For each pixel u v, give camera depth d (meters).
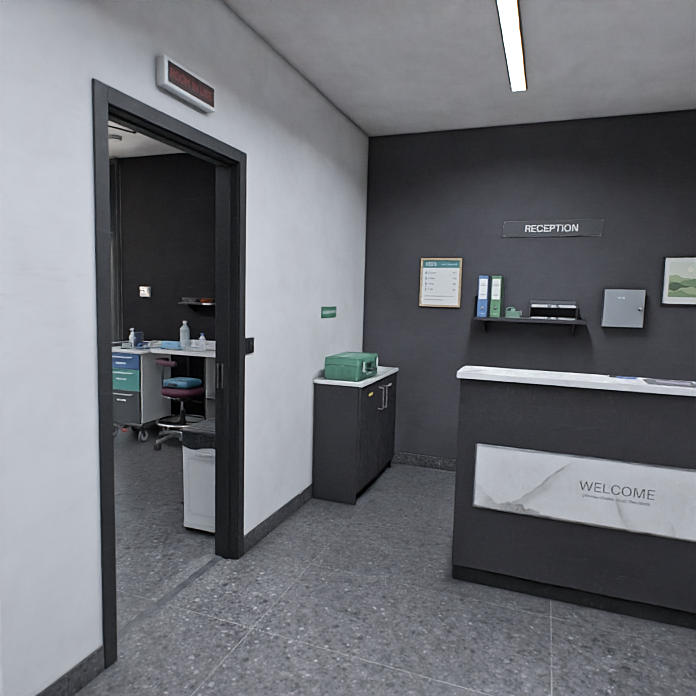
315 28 2.655
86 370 1.837
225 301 2.710
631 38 2.670
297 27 2.650
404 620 2.344
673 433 2.277
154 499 3.632
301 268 3.379
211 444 3.032
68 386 1.771
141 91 1.999
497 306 3.939
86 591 1.896
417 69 3.099
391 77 3.221
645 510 2.333
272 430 3.143
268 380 3.061
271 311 3.045
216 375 2.781
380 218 4.448
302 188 3.324
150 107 2.030
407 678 1.987
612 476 2.370
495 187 4.103
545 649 2.174
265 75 2.828
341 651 2.128
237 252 2.676
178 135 2.204
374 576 2.707
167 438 4.780
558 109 3.680
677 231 3.699
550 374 2.529
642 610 2.402
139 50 1.977
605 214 3.849
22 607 1.659
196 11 2.269
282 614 2.364
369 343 4.575
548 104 3.592
